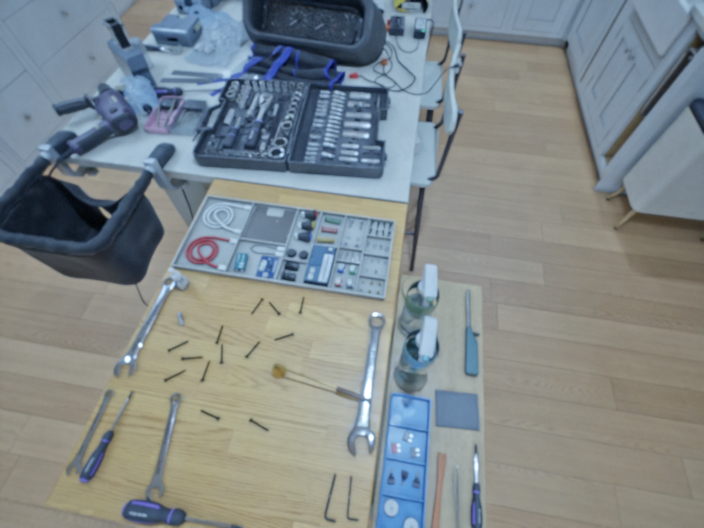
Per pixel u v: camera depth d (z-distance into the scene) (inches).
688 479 56.39
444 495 29.13
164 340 30.25
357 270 33.94
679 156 65.57
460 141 97.81
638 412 61.55
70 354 65.81
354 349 30.02
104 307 70.81
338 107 45.36
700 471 56.98
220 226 36.19
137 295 72.27
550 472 56.69
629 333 69.10
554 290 73.87
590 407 61.89
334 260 34.50
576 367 65.52
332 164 38.78
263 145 41.15
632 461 57.62
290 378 28.71
